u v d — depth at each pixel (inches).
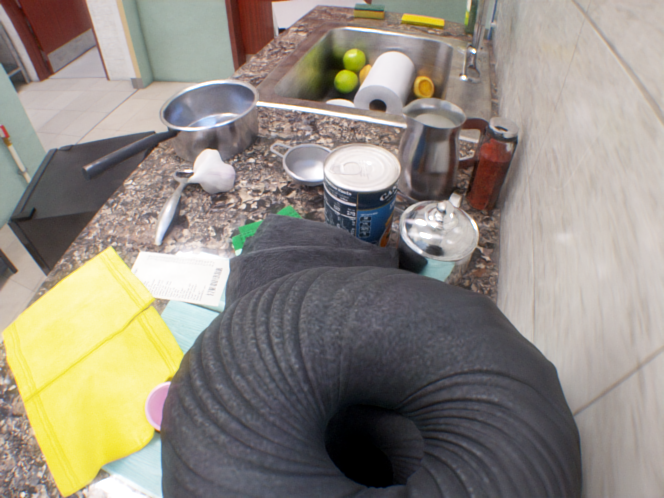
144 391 15.26
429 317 7.12
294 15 64.32
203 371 6.42
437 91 43.42
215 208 22.49
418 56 41.68
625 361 6.05
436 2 72.61
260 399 6.02
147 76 106.17
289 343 6.72
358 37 42.18
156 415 13.82
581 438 6.76
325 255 16.49
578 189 10.46
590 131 9.95
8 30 107.23
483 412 6.01
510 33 27.66
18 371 15.37
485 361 6.51
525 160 18.00
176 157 25.83
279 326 6.90
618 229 7.52
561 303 10.16
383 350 6.94
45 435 13.58
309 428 6.21
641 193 6.66
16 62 114.65
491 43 40.41
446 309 7.23
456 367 6.59
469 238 16.34
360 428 8.81
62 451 13.23
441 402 6.57
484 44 39.98
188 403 5.95
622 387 5.89
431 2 72.96
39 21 110.91
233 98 27.88
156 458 13.55
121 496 12.43
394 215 21.99
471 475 5.29
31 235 45.98
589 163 9.81
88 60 130.45
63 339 16.68
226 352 6.52
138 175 24.72
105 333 16.97
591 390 7.05
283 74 33.37
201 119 28.68
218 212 22.27
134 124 93.65
